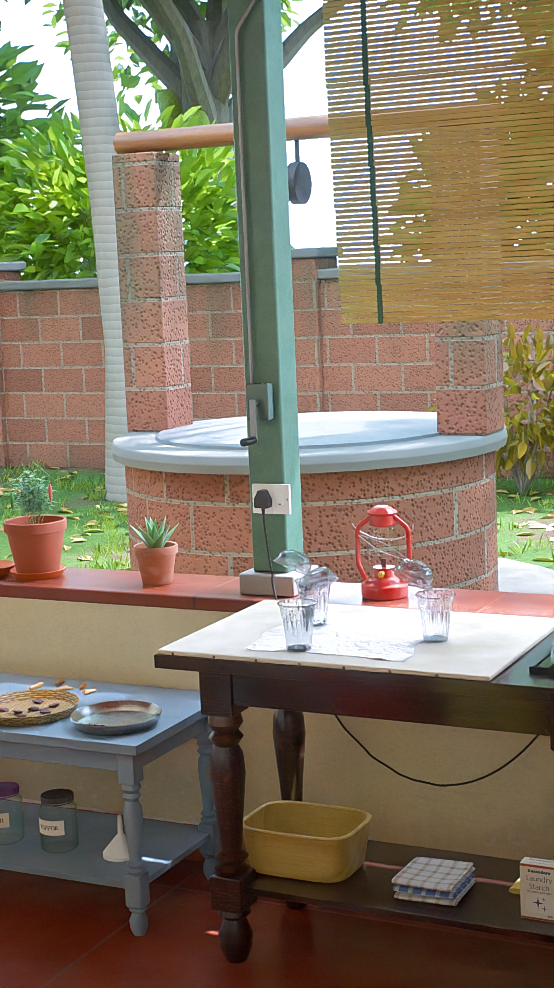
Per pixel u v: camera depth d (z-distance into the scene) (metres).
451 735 4.129
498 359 7.211
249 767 4.419
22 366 13.766
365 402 12.372
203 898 4.264
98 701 4.330
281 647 3.683
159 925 4.103
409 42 4.212
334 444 6.905
